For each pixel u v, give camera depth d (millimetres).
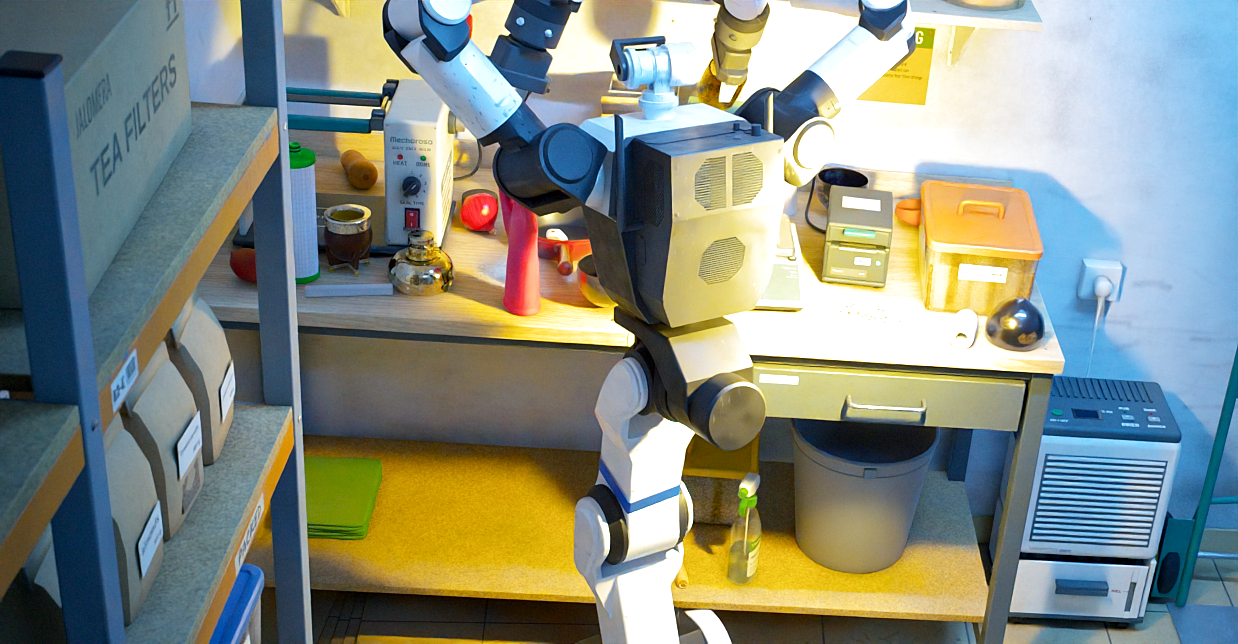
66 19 1444
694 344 2598
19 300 1365
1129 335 3813
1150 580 3723
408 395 3792
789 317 3074
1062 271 3728
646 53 2553
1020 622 3792
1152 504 3622
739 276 2562
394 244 3110
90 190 1382
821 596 3449
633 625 2955
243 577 2021
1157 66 3515
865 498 3412
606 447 2870
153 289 1423
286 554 2078
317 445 3754
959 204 3200
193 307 1848
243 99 3015
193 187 1609
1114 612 3755
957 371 3062
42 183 1174
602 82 3472
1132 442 3553
